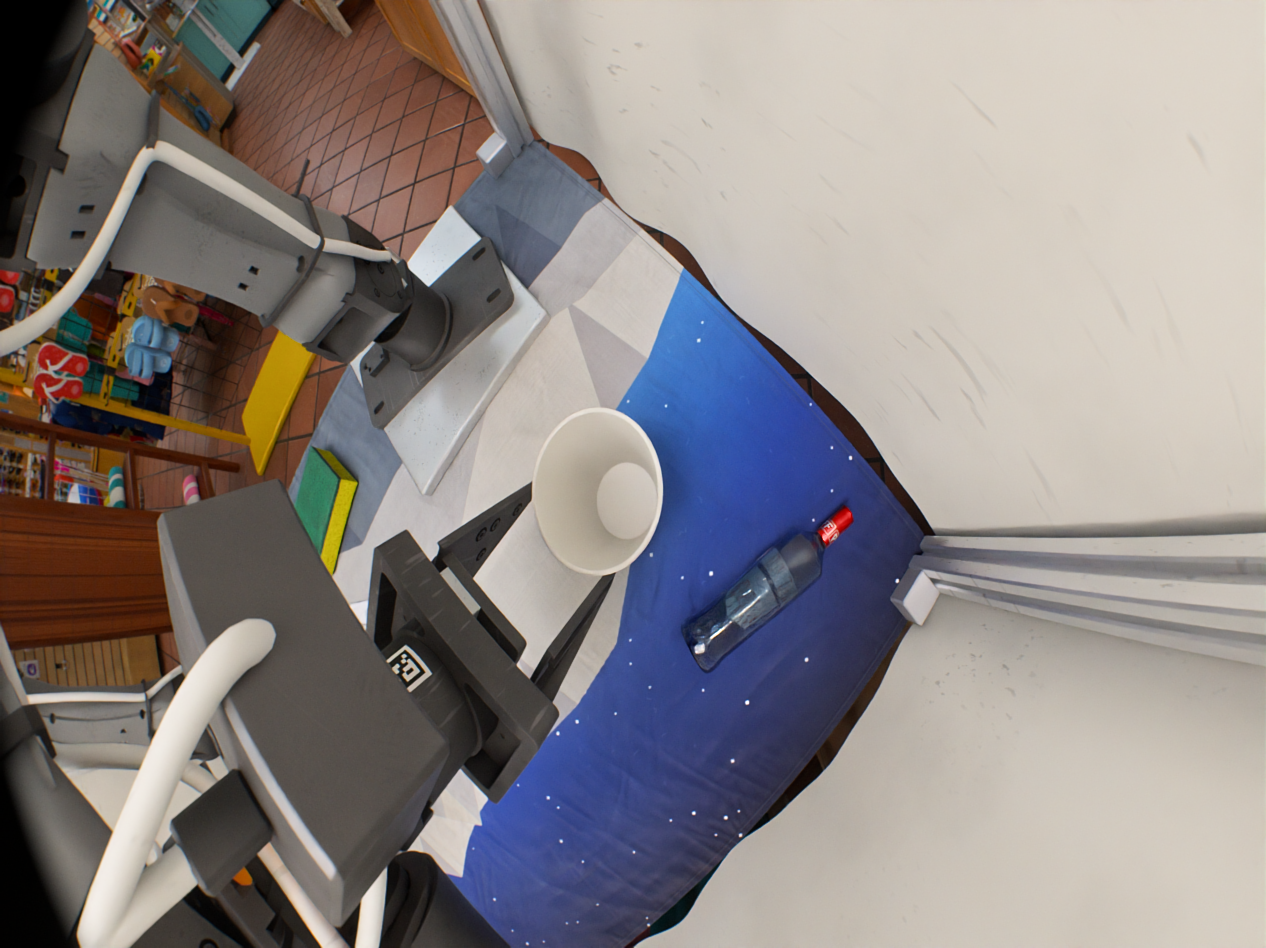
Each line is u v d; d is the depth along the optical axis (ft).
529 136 1.188
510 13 0.717
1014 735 0.502
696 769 1.018
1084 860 0.257
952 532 0.960
